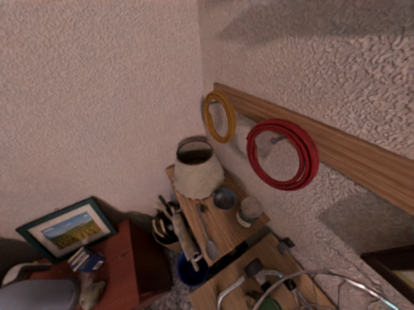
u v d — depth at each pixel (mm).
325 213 267
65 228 530
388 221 178
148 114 481
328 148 204
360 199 201
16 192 400
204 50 414
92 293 423
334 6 145
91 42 297
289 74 225
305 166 203
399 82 127
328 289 338
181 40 388
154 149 591
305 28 178
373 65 138
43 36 254
